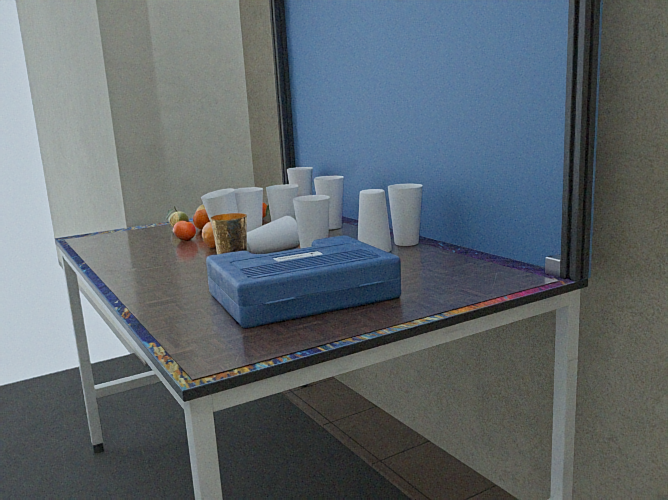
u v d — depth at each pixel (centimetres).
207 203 163.5
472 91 148.4
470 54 147.0
